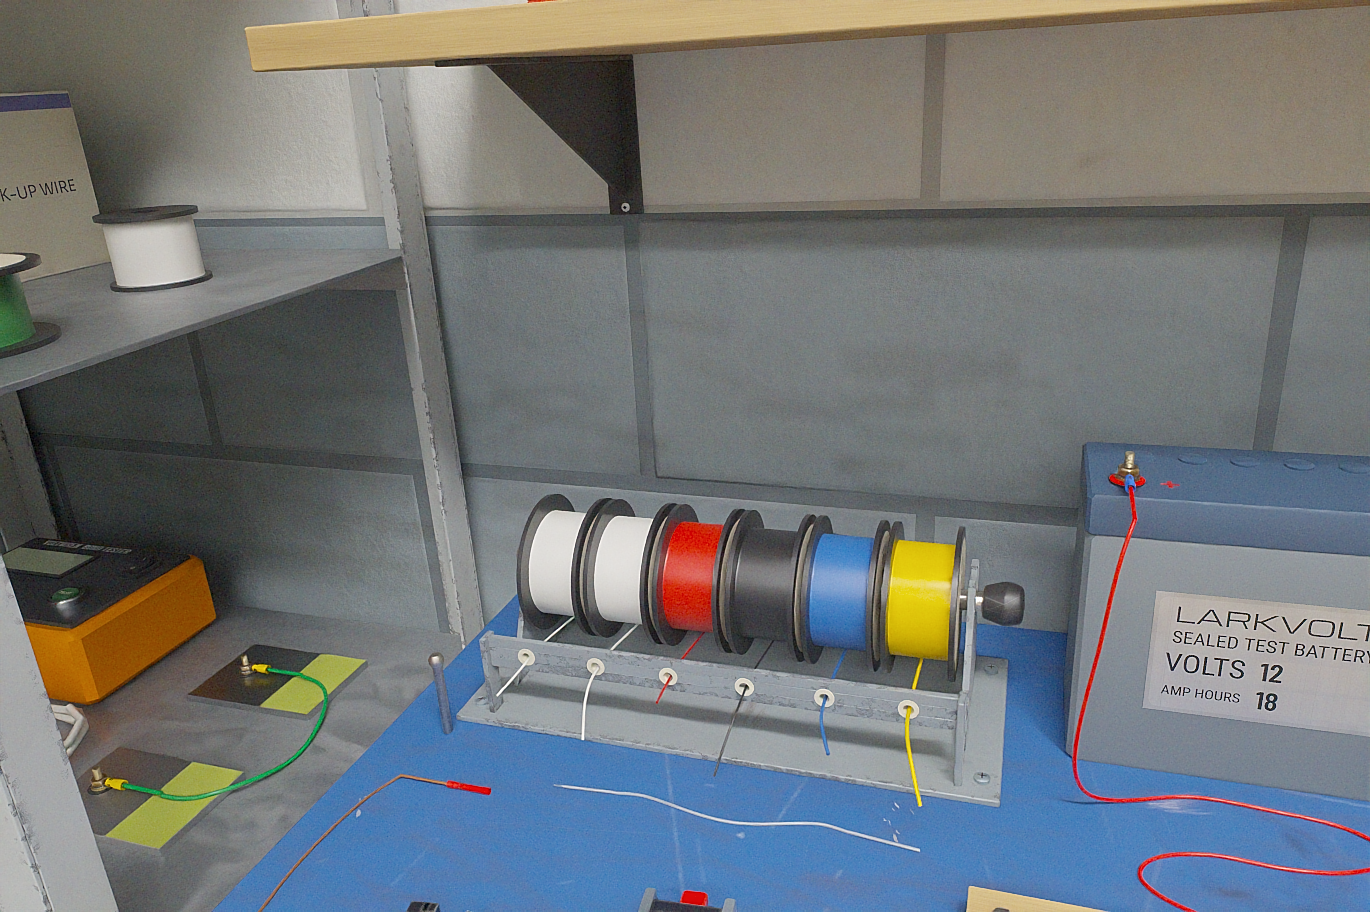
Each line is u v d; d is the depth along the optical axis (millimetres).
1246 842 497
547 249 717
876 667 601
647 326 712
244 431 865
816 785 554
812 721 601
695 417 725
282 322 812
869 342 667
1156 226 589
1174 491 504
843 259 653
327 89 725
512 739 608
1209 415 617
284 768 691
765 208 659
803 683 553
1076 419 643
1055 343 630
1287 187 562
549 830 533
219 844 625
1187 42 553
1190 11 414
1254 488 502
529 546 640
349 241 766
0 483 933
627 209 679
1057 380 638
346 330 795
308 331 807
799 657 608
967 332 644
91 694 766
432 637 843
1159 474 524
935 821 523
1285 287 581
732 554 594
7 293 493
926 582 568
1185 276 594
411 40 455
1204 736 533
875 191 632
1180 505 494
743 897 483
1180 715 533
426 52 455
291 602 920
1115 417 635
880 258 645
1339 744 512
